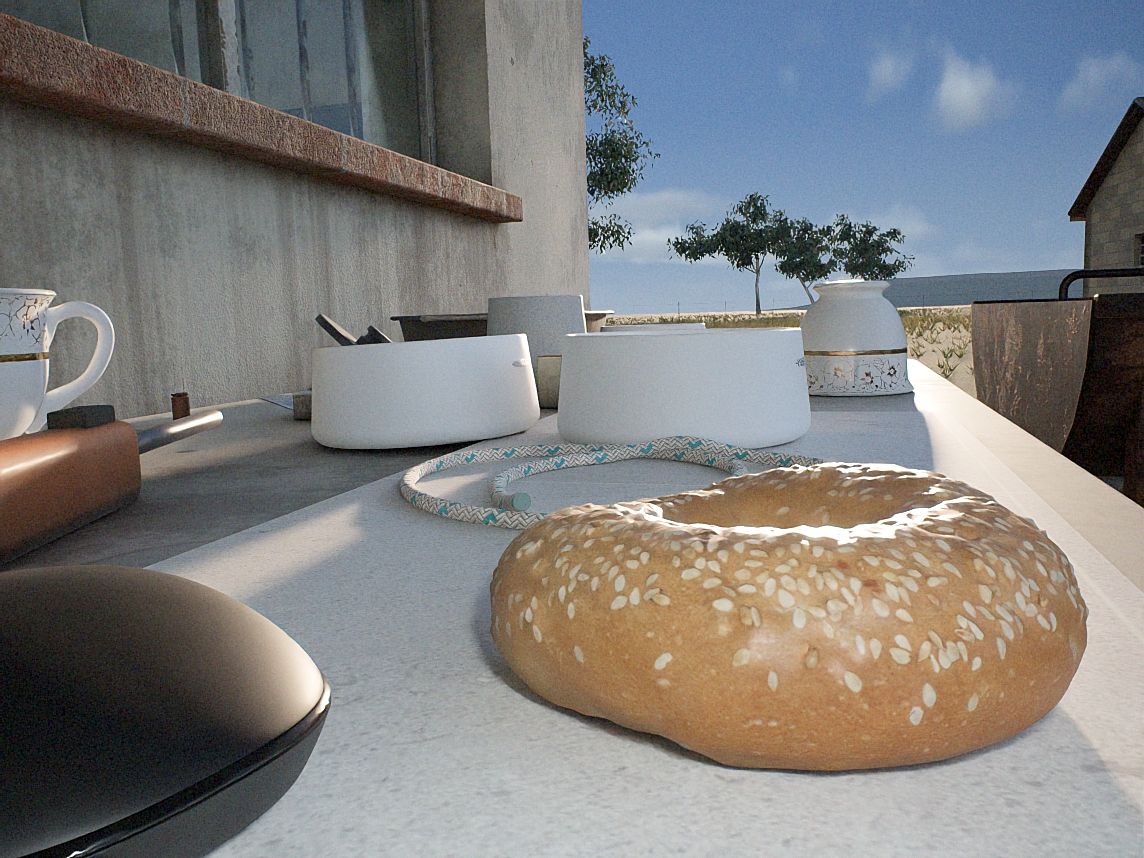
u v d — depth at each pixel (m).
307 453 0.418
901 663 0.101
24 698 0.088
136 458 0.304
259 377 0.845
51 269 0.621
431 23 1.406
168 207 0.729
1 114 0.583
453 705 0.132
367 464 0.380
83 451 0.268
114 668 0.095
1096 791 0.104
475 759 0.116
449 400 0.401
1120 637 0.151
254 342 0.837
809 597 0.106
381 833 0.100
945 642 0.102
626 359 0.358
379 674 0.145
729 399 0.352
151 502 0.311
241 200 0.818
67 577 0.114
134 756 0.086
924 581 0.107
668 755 0.115
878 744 0.102
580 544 0.126
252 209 0.834
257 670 0.104
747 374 0.354
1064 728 0.120
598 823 0.100
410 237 1.143
